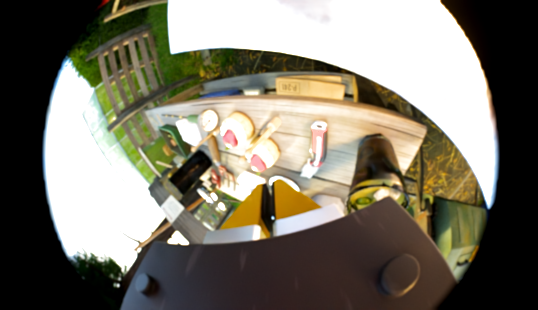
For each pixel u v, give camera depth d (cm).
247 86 89.6
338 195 33.9
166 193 81.9
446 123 8.2
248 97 29.0
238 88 94.1
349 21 9.3
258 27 14.6
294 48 15.1
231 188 70.0
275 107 26.3
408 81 9.8
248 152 21.3
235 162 48.7
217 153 46.7
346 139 23.1
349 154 24.7
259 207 5.7
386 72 11.1
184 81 120.2
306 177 35.5
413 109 55.4
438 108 8.4
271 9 11.9
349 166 26.4
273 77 76.8
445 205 21.8
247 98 28.6
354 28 9.7
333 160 27.6
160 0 40.5
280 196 6.0
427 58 6.0
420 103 10.2
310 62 81.5
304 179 36.4
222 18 14.8
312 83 67.7
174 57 127.3
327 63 76.4
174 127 55.3
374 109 17.9
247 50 91.8
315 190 37.2
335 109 20.7
